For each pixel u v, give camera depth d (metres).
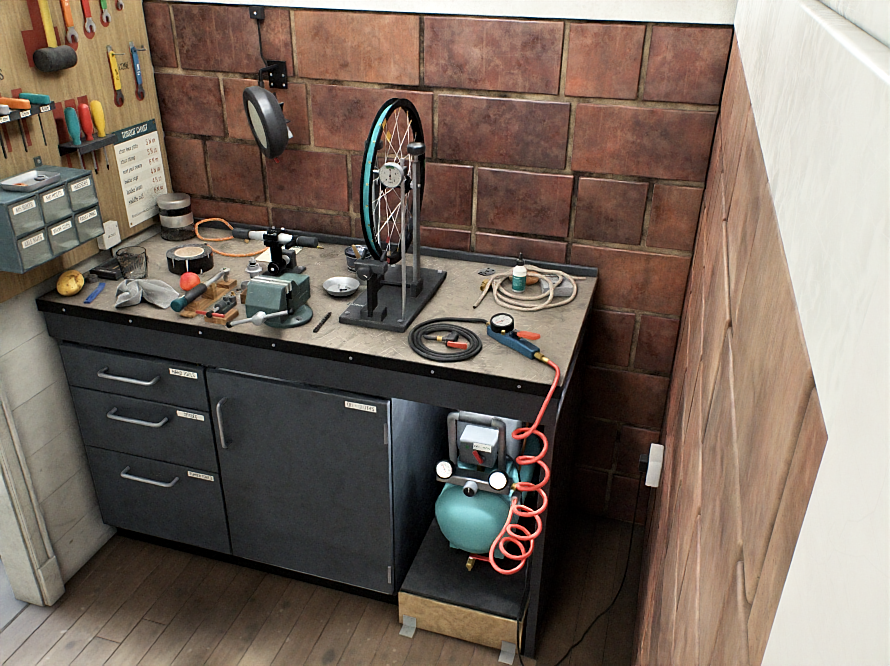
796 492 0.418
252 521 2.280
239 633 2.259
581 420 2.557
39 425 2.216
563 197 2.233
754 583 0.511
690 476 1.117
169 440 2.230
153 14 2.366
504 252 2.367
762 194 0.792
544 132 2.168
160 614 2.319
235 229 2.229
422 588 2.233
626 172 2.148
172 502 2.350
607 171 2.162
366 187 1.822
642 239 2.230
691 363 1.485
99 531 2.542
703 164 2.078
